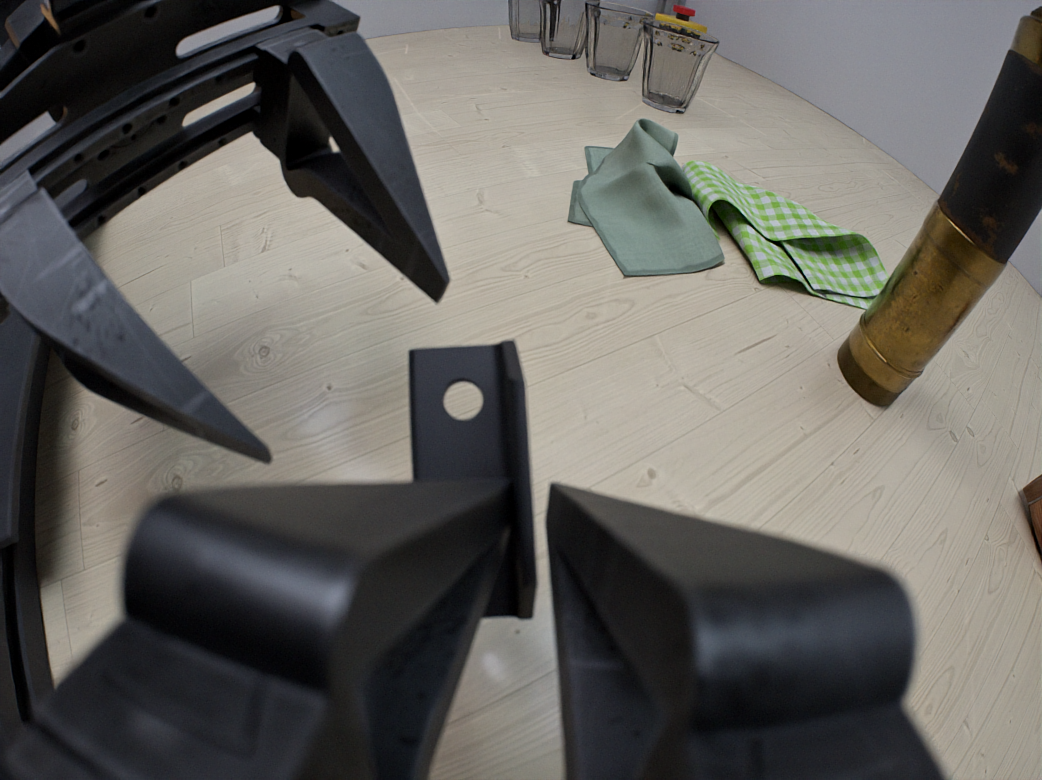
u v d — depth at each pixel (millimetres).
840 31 474
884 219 358
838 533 168
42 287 56
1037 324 313
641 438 191
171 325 209
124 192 97
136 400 83
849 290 266
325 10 115
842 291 263
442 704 56
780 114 502
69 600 122
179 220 265
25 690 83
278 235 255
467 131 348
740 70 638
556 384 204
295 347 205
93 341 63
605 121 385
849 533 168
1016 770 82
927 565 158
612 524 52
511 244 259
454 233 262
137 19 70
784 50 581
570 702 56
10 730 62
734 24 632
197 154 112
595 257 258
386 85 106
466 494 66
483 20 621
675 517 58
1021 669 117
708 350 223
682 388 208
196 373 192
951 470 190
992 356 258
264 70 104
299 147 129
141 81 88
